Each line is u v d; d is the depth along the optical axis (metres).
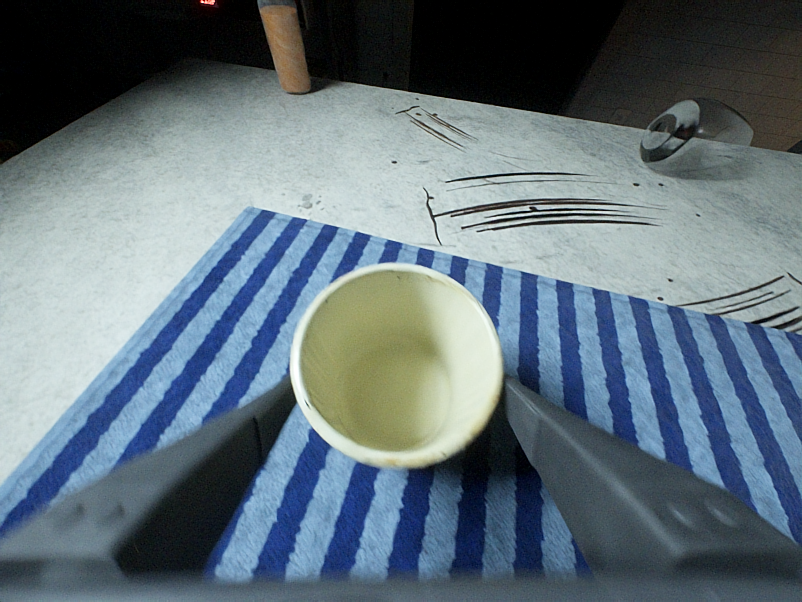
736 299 0.278
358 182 0.341
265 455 0.093
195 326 0.223
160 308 0.230
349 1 1.313
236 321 0.227
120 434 0.180
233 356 0.212
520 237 0.307
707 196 0.371
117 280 0.246
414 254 0.278
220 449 0.072
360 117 0.427
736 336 0.249
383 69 1.578
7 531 0.152
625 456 0.067
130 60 1.820
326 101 0.448
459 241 0.298
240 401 0.195
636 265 0.295
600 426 0.201
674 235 0.325
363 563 0.154
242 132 0.385
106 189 0.308
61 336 0.216
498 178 0.364
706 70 1.329
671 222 0.337
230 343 0.217
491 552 0.160
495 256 0.289
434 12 1.478
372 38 1.475
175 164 0.338
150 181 0.319
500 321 0.242
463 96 1.796
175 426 0.184
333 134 0.397
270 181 0.332
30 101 2.042
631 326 0.248
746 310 0.271
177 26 1.604
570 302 0.258
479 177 0.362
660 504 0.053
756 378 0.228
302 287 0.249
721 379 0.226
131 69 1.873
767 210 0.362
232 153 0.357
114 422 0.183
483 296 0.256
